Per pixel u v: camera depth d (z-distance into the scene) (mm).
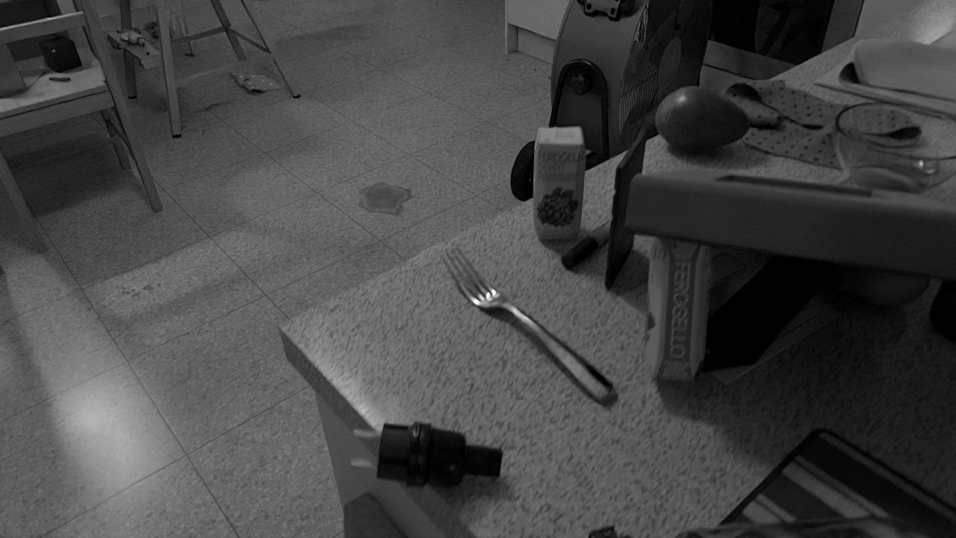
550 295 617
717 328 559
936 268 410
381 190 2510
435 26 3862
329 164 2674
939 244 408
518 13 3323
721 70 2621
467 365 553
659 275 502
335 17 4040
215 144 2836
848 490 451
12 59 2103
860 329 571
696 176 532
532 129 2848
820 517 436
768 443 485
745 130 781
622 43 1976
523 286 628
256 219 2389
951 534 425
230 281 2123
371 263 2171
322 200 2471
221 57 3599
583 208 725
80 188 2594
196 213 2431
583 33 2038
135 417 1711
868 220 422
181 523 1477
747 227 450
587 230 693
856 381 527
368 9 4135
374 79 3307
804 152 793
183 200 2502
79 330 1970
